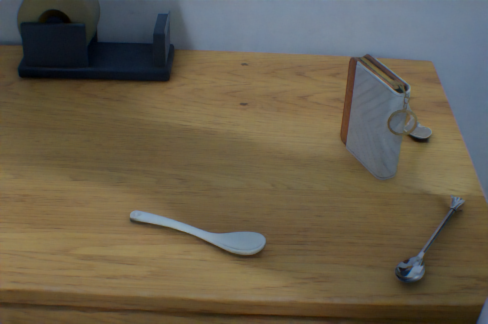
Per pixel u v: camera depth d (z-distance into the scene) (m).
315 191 0.788
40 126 0.869
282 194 0.782
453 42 1.035
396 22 1.021
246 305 0.668
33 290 0.664
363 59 0.800
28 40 0.925
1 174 0.793
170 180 0.795
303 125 0.887
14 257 0.693
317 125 0.888
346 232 0.738
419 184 0.803
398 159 0.839
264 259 0.704
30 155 0.822
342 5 1.009
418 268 0.694
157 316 0.685
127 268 0.688
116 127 0.872
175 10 1.018
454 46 1.039
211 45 1.047
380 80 0.760
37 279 0.671
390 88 0.748
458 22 1.018
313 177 0.807
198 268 0.691
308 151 0.845
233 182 0.796
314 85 0.963
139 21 1.028
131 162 0.818
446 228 0.746
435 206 0.774
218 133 0.868
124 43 1.005
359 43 1.040
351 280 0.684
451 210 0.750
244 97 0.933
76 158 0.821
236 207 0.763
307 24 1.026
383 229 0.743
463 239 0.734
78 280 0.673
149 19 1.026
